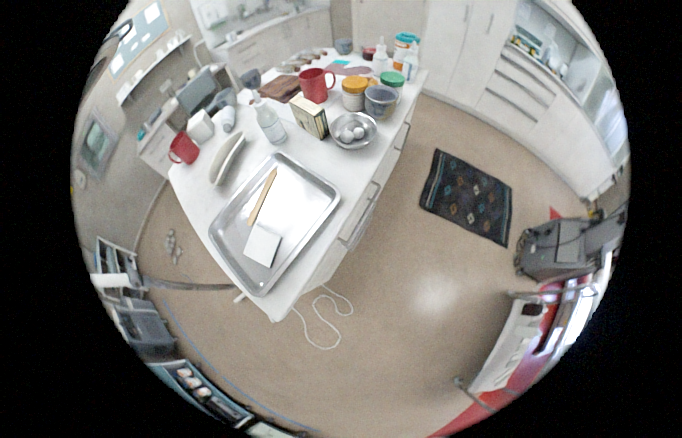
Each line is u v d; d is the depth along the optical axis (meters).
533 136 1.162
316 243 0.309
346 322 0.787
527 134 1.212
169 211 1.166
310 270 0.283
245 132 0.421
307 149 0.422
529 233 0.858
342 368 0.599
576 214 0.806
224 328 0.683
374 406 0.358
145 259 0.827
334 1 1.650
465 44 1.028
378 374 0.558
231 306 0.795
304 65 0.677
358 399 0.419
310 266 0.287
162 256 0.903
